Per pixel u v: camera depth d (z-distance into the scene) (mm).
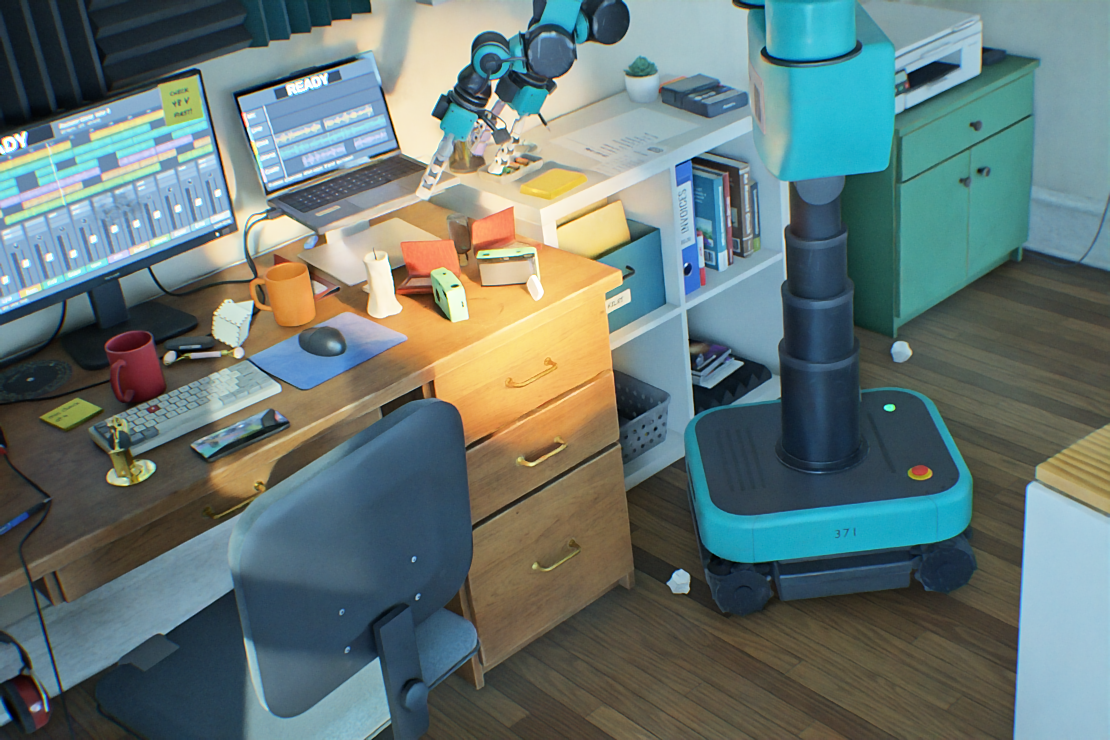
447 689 2918
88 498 2259
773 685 2824
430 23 3177
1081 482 1941
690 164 3312
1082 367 3725
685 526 3313
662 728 2755
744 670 2870
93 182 2602
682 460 3553
